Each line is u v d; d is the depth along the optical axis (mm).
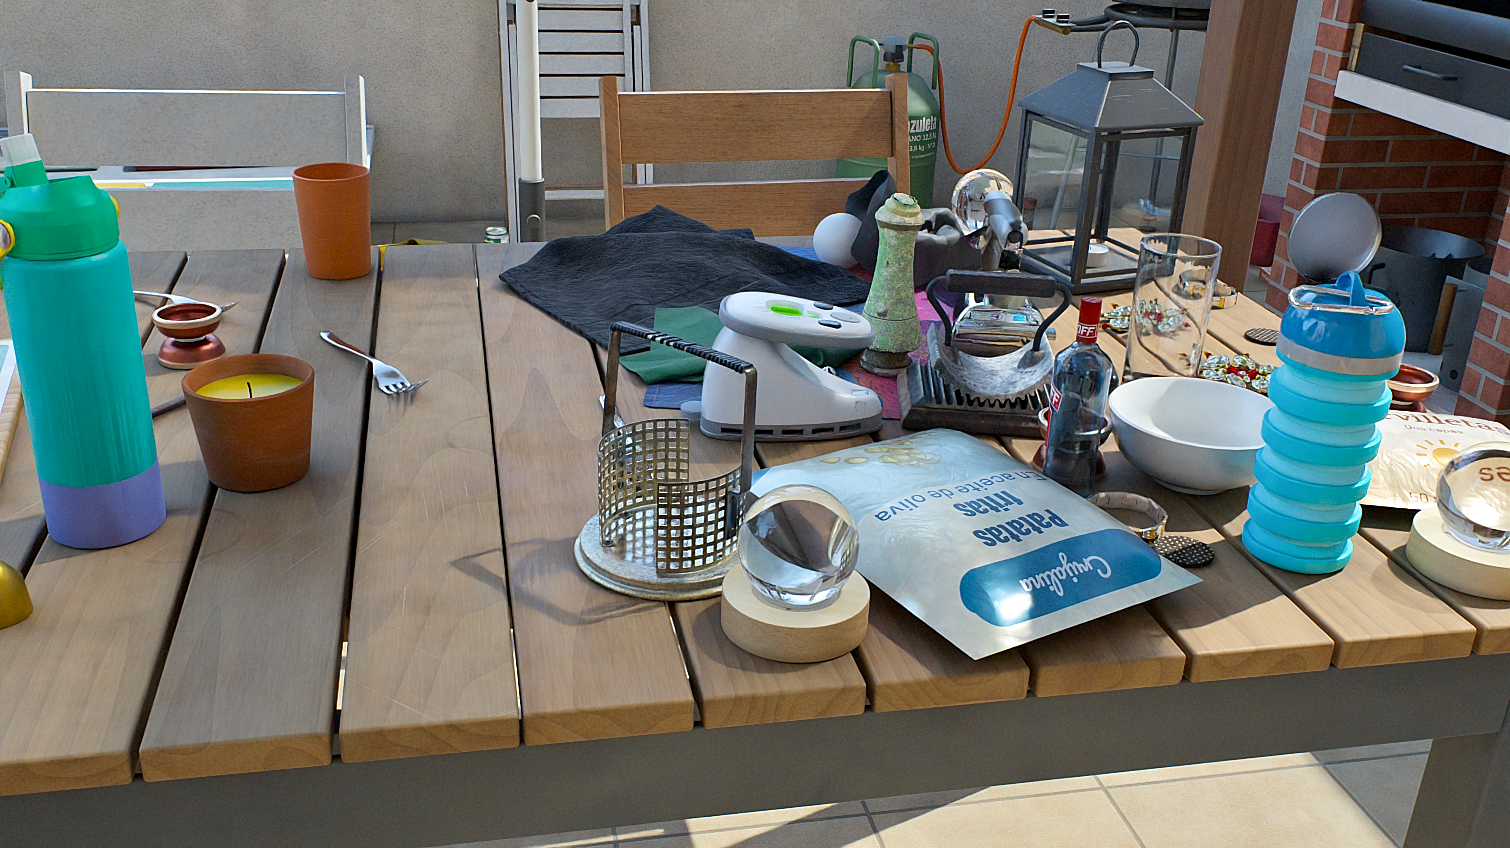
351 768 796
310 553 923
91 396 878
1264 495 951
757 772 856
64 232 838
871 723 859
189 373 999
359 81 1761
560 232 4231
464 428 1113
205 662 805
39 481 913
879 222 1195
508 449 1081
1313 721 933
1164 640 863
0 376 1144
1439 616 901
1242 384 1238
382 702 775
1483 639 895
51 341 858
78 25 3876
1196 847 1799
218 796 785
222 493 997
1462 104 2915
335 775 795
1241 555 967
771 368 1090
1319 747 944
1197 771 1943
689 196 1873
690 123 1862
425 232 4181
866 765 871
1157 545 968
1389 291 3005
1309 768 1958
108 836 781
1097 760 908
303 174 1437
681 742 835
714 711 794
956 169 4295
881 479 949
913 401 1144
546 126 4247
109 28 3894
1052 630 836
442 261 1507
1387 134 3377
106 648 814
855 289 1445
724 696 793
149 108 1740
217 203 1765
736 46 4267
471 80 4148
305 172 1439
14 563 898
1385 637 877
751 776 856
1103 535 904
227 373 1030
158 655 814
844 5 4283
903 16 4334
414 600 874
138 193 1751
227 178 3507
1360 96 3208
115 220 869
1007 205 1299
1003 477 959
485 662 815
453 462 1056
